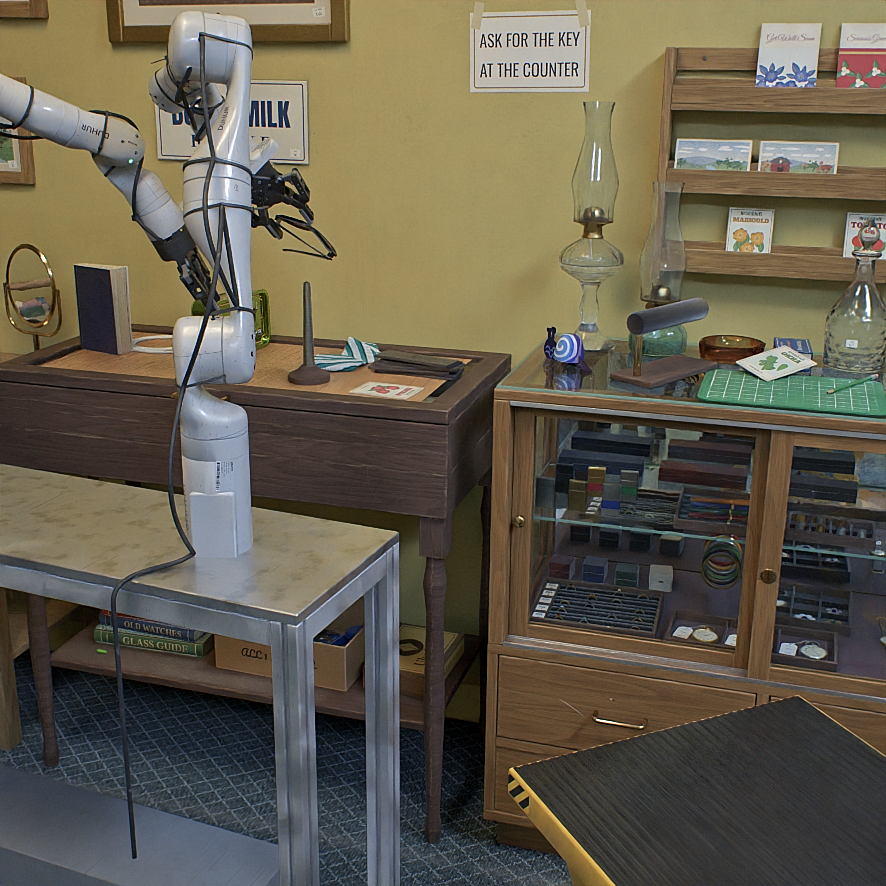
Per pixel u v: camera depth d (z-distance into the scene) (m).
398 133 2.387
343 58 2.375
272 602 1.477
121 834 1.920
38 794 2.023
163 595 1.521
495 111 2.316
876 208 2.164
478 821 2.371
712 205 2.248
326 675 2.359
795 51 2.106
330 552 1.633
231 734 2.671
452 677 2.416
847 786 1.412
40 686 2.474
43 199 2.675
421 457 2.042
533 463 2.044
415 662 2.372
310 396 2.083
